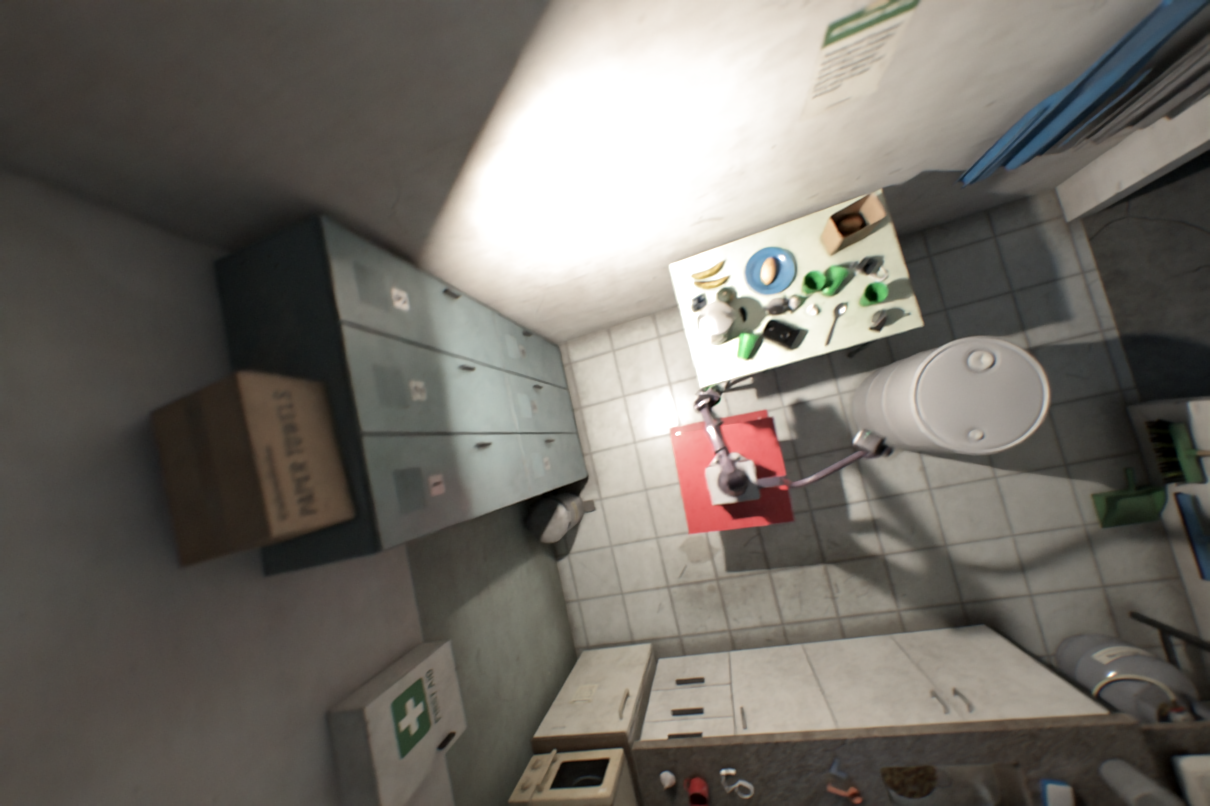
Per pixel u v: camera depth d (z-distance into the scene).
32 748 0.686
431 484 1.207
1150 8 1.085
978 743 1.445
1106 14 1.070
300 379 0.973
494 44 0.792
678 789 1.700
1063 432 2.105
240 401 0.836
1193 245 1.990
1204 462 1.774
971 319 2.212
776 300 1.733
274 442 0.869
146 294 0.979
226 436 0.844
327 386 1.032
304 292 1.055
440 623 1.634
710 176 1.359
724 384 2.527
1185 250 1.997
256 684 1.004
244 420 0.832
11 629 0.694
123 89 0.723
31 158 0.802
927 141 1.450
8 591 0.700
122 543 0.843
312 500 0.909
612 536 2.690
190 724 0.876
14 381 0.759
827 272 1.708
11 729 0.671
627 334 2.685
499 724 1.829
